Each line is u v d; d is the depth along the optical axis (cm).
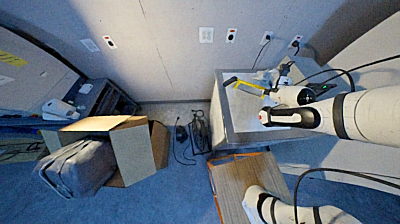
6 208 93.5
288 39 82.8
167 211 103.6
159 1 56.1
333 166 60.4
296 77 55.6
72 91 81.8
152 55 92.4
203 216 102.9
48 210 92.0
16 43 52.4
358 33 73.6
